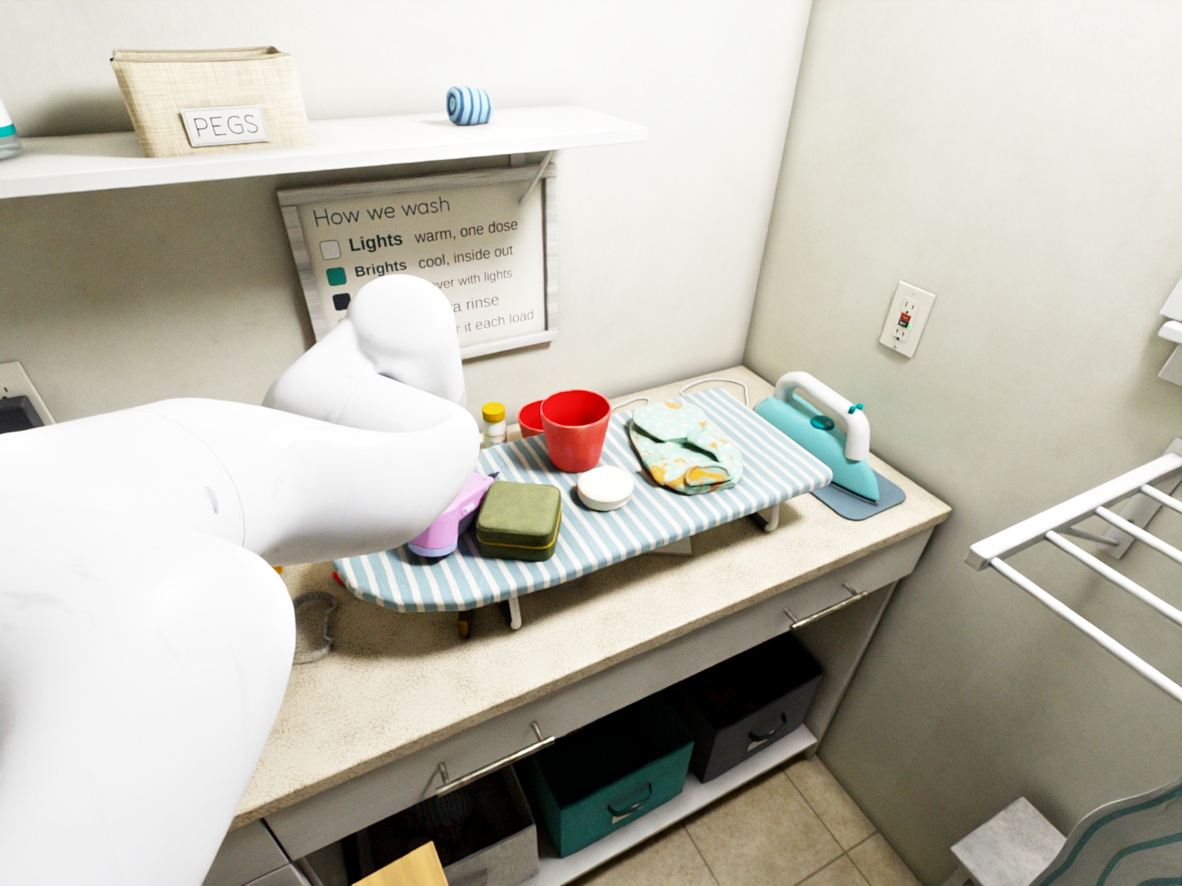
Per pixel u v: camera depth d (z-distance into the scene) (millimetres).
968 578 1080
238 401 996
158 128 627
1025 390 912
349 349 411
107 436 218
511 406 1244
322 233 906
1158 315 750
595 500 864
